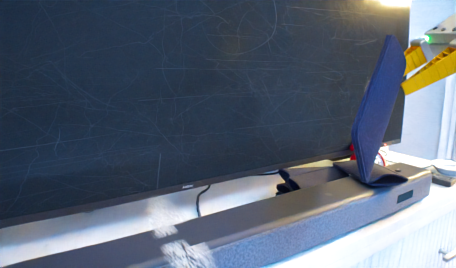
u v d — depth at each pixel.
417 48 0.413
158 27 0.519
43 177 0.470
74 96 0.473
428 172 0.657
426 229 0.694
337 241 0.524
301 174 0.665
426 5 1.952
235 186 0.778
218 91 0.597
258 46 0.624
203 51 0.567
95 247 0.389
